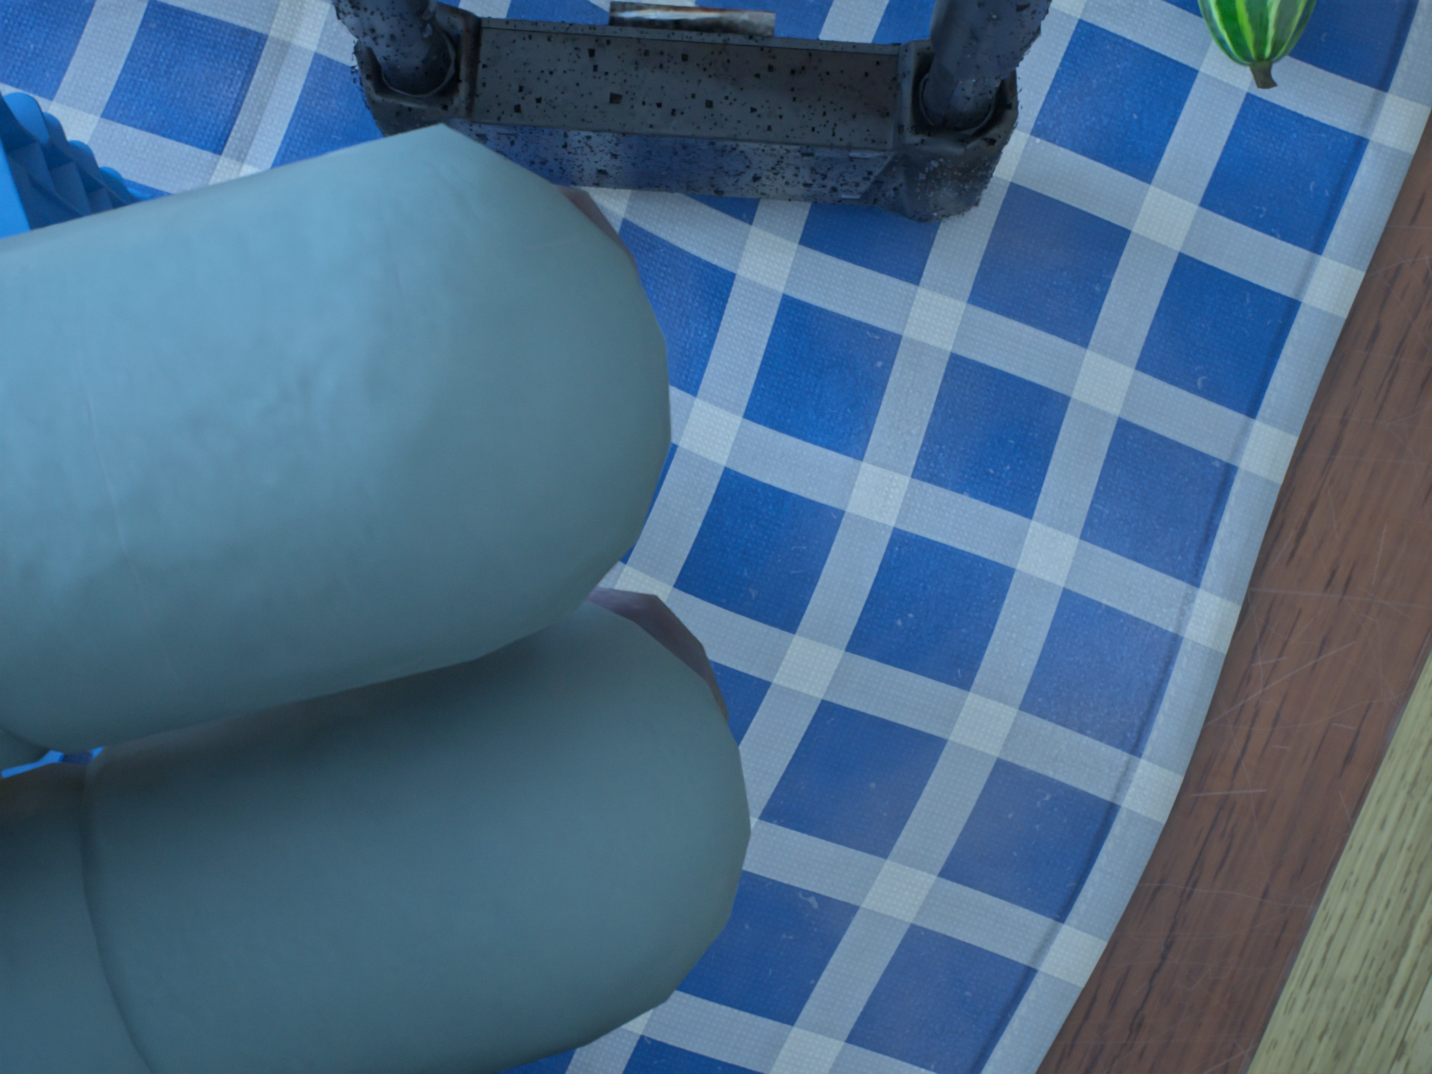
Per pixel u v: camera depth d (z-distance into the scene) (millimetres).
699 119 382
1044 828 426
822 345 434
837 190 410
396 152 52
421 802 61
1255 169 435
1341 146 435
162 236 51
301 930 61
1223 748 428
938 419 433
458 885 60
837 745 428
